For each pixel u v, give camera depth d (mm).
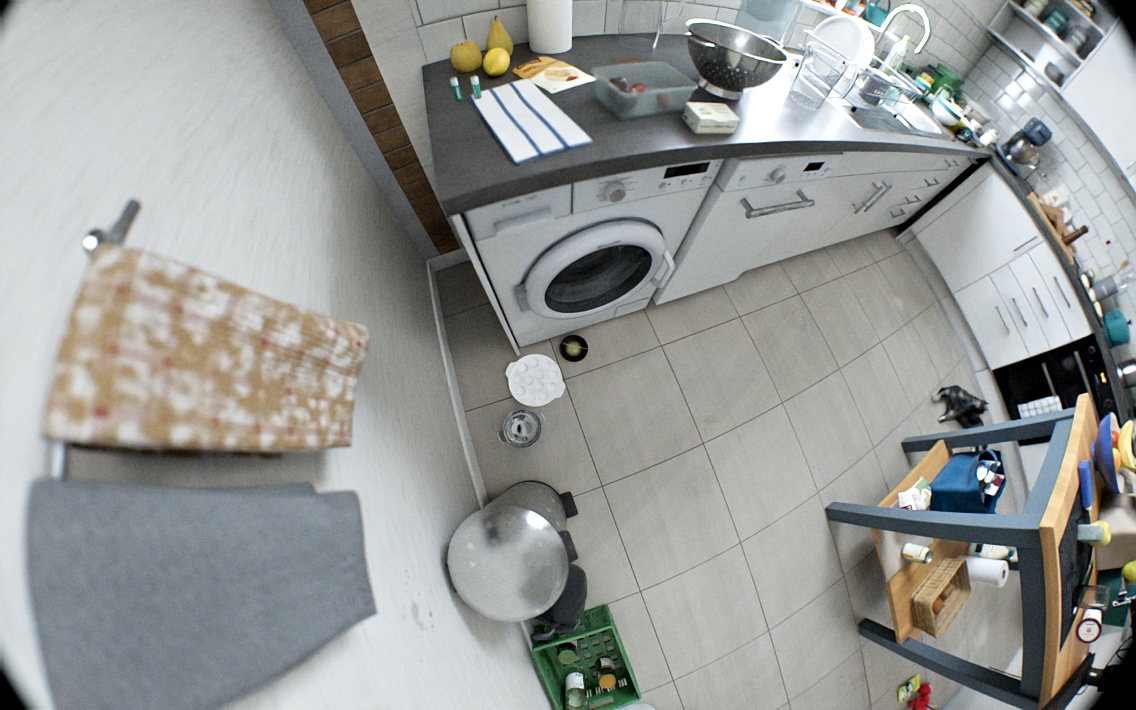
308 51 456
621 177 560
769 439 1124
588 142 447
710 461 1106
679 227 802
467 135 467
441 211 1128
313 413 298
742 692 731
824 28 524
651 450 1129
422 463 694
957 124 657
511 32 606
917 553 615
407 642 344
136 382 109
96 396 79
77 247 89
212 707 56
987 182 797
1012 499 819
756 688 730
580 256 704
